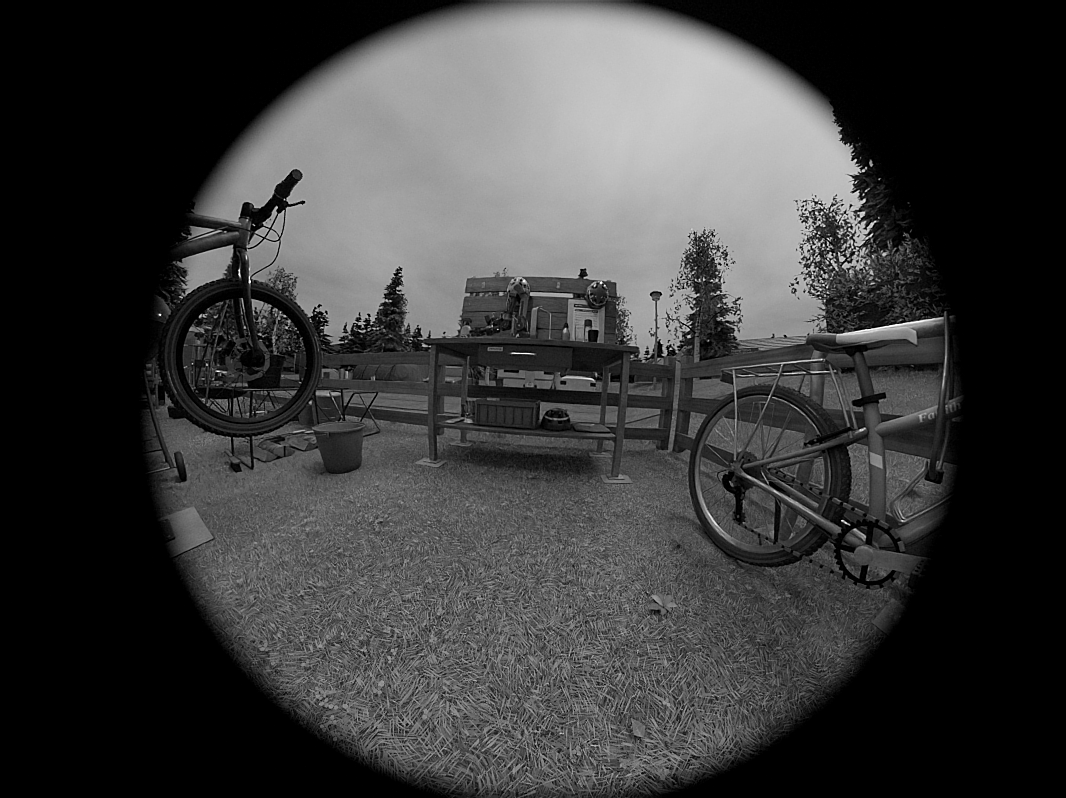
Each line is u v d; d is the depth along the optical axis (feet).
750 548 1.250
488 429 3.683
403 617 0.852
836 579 0.697
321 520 1.435
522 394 5.519
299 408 1.480
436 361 3.637
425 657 0.643
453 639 0.803
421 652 0.665
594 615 1.073
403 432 5.582
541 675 0.656
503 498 2.733
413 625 0.820
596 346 3.395
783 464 1.312
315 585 0.781
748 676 0.416
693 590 1.173
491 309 4.874
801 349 1.844
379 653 0.567
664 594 1.191
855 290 5.076
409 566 1.302
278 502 1.359
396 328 47.091
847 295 5.522
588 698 0.524
